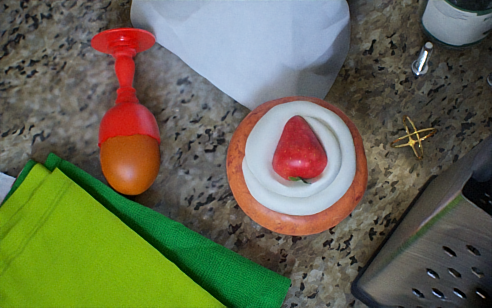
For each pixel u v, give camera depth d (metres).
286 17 0.643
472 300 0.562
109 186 0.676
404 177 0.681
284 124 0.621
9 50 0.698
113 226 0.648
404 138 0.669
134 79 0.695
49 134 0.684
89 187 0.660
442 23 0.672
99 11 0.707
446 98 0.696
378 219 0.674
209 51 0.662
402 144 0.684
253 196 0.621
